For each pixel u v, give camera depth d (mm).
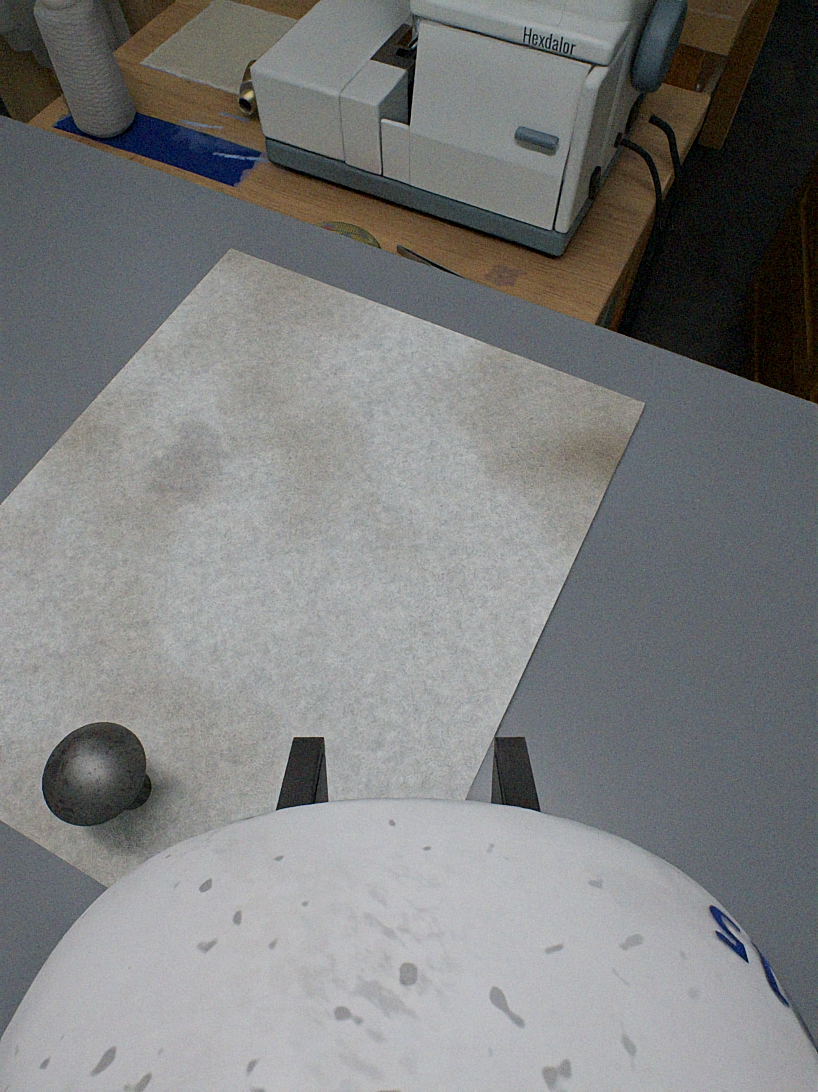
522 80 515
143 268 382
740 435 330
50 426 334
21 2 975
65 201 407
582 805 256
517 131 533
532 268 613
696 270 1651
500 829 64
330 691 272
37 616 287
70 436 328
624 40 496
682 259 1668
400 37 612
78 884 245
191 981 51
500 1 500
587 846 64
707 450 326
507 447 323
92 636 283
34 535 304
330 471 318
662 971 53
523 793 88
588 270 612
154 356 349
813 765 262
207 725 267
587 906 57
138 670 277
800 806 256
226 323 359
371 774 258
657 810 255
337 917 54
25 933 238
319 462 320
